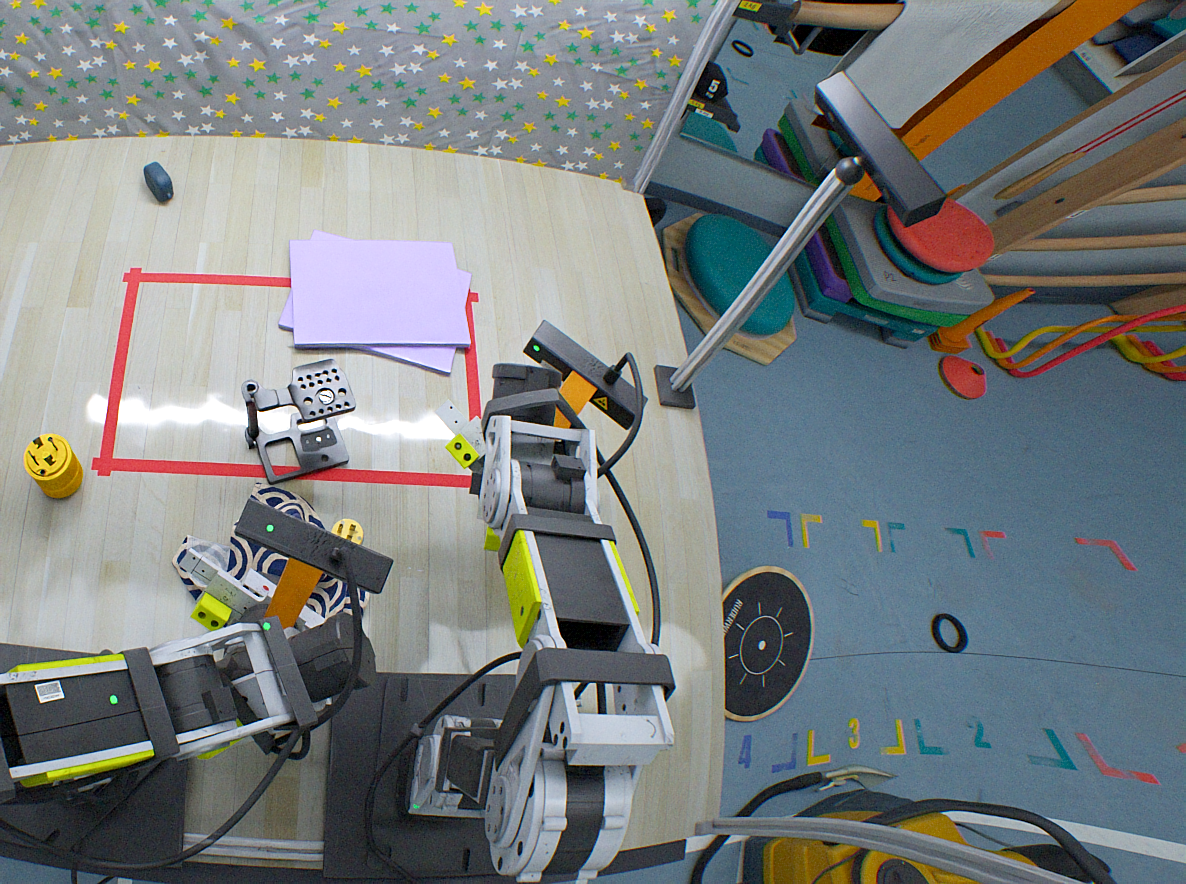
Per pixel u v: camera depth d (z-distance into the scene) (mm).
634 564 858
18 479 893
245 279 995
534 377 585
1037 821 1021
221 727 508
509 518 516
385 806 730
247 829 755
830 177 504
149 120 1064
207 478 895
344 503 885
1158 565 1624
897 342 1887
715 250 1816
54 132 1082
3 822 432
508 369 602
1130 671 1509
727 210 2018
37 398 932
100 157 1083
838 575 1617
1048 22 1149
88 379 941
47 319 974
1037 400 1844
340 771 753
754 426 1774
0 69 934
